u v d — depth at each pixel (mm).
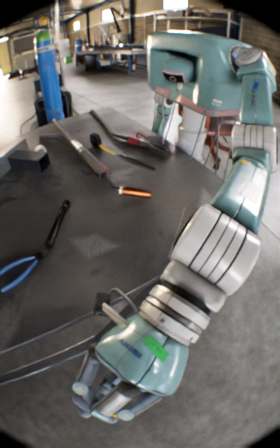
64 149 857
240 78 407
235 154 320
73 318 423
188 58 628
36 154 733
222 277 170
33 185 705
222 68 450
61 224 588
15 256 518
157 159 786
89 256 522
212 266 171
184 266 184
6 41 11048
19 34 11217
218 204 207
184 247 178
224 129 1717
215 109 568
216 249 168
